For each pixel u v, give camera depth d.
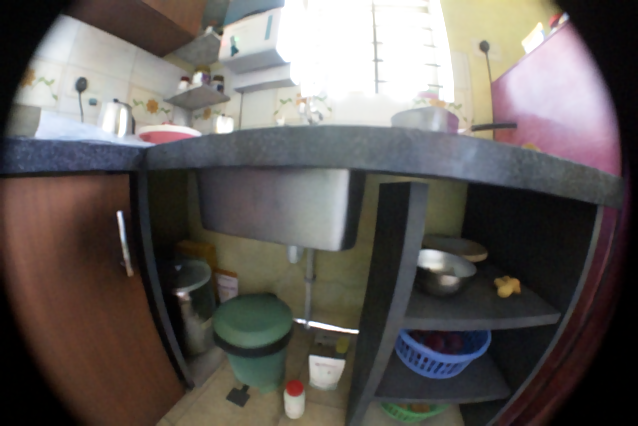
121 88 0.535
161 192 0.875
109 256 0.265
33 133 0.129
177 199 0.990
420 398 0.272
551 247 0.232
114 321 0.256
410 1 0.658
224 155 0.261
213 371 0.555
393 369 0.365
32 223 0.121
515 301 0.246
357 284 0.843
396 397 0.286
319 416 0.434
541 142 0.316
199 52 0.770
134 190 0.349
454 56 0.577
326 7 0.814
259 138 0.242
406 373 0.347
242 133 0.248
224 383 0.519
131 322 0.296
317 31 0.869
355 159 0.213
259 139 0.242
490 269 0.402
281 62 0.691
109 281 0.260
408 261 0.241
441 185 0.691
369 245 0.806
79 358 0.158
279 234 0.363
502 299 0.263
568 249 0.186
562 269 0.193
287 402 0.409
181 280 0.566
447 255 0.392
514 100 0.403
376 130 0.202
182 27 0.509
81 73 0.341
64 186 0.174
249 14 0.570
